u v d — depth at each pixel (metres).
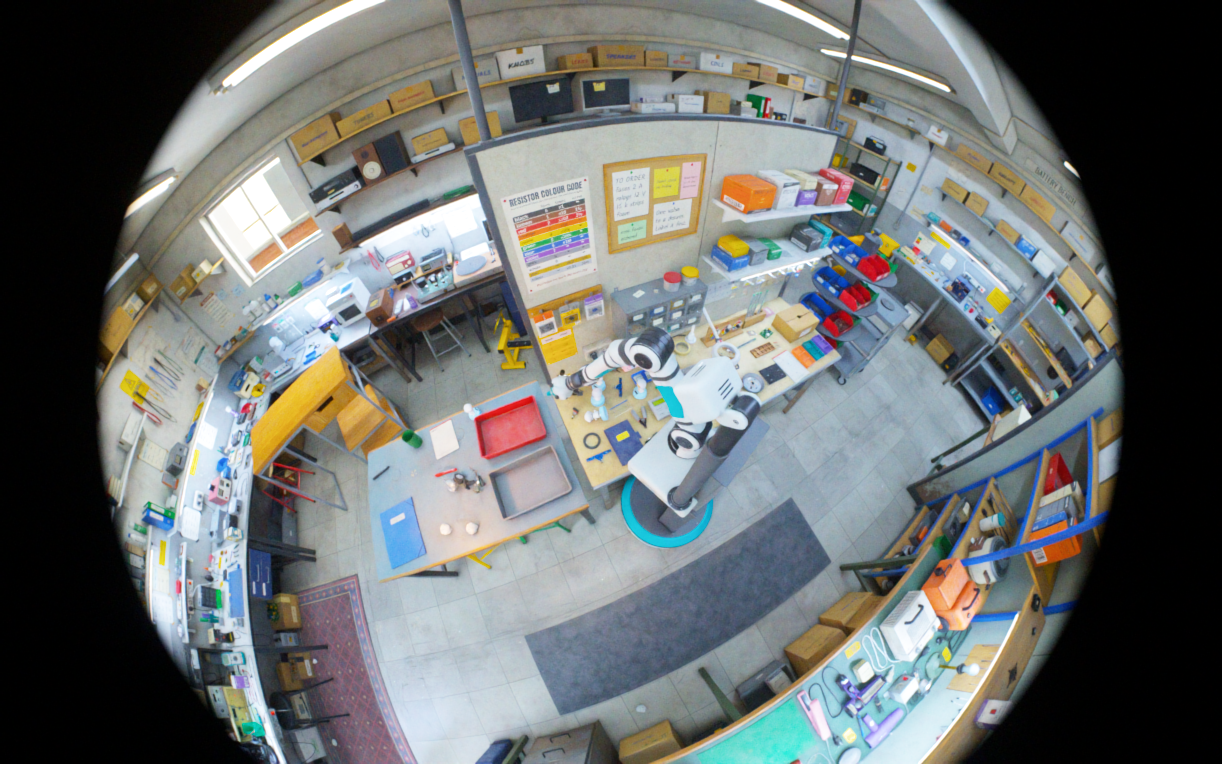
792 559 1.673
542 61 1.355
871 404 2.281
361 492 2.072
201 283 1.117
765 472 2.048
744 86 2.073
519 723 1.170
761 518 1.862
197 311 1.208
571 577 1.740
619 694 1.294
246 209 2.481
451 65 1.251
